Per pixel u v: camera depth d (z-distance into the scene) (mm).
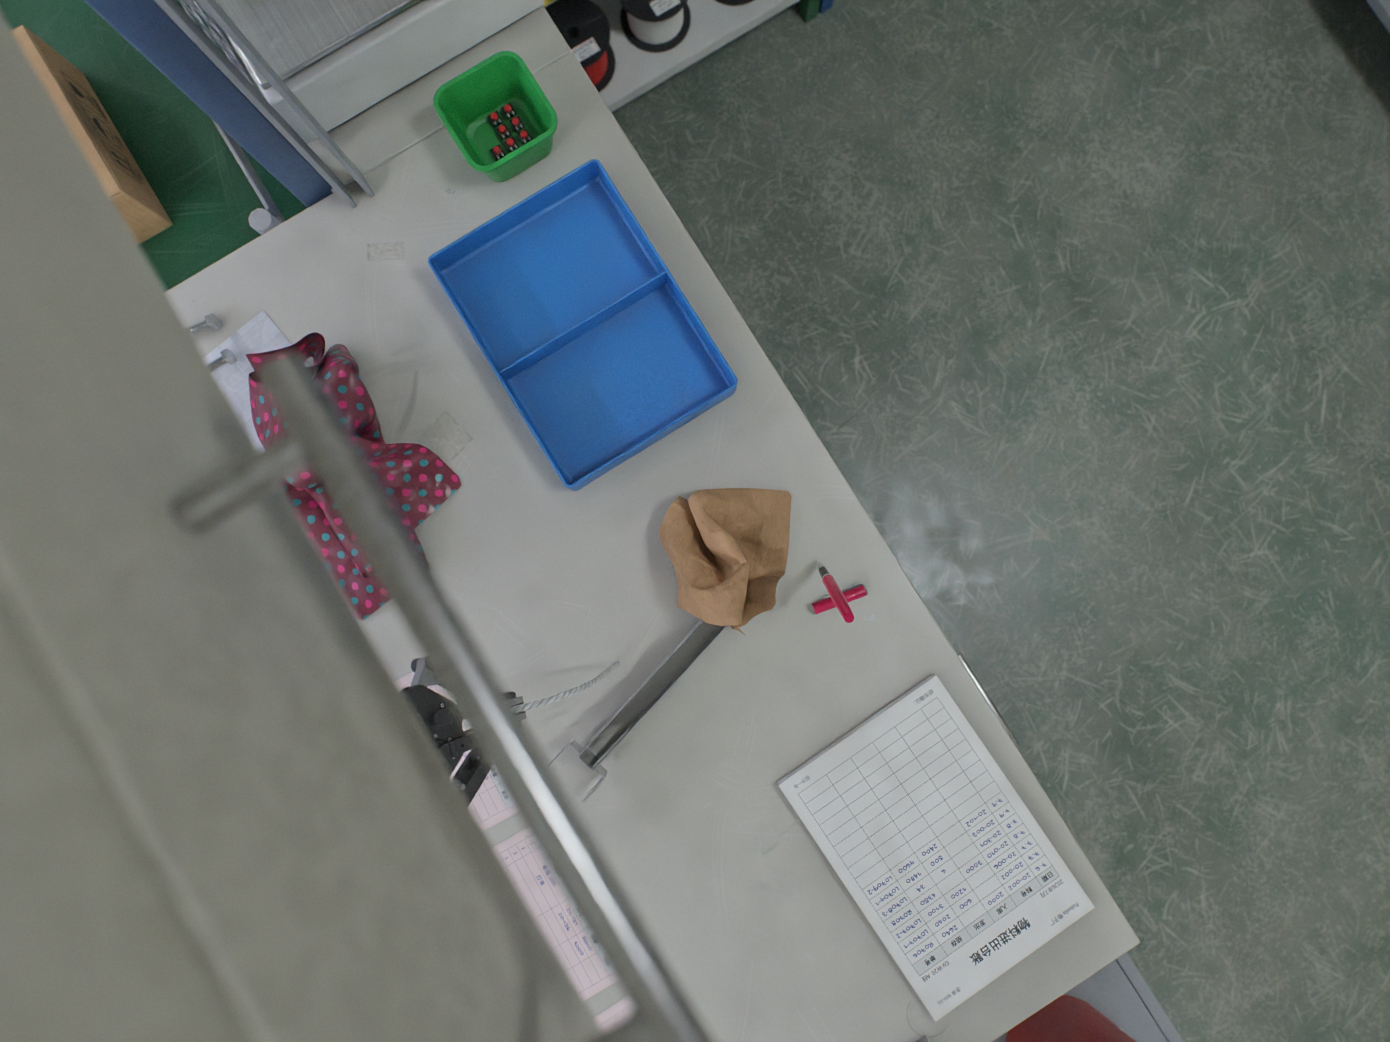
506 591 837
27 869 102
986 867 808
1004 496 1752
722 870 819
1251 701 1724
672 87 1813
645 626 835
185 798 128
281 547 216
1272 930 1691
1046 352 1775
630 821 822
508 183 867
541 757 177
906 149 1805
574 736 827
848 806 812
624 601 837
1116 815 1706
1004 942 803
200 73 654
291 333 855
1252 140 1811
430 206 865
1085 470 1757
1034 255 1790
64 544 136
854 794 813
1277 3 1833
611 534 842
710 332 857
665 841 820
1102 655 1729
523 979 203
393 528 177
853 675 833
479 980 184
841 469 1754
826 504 845
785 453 849
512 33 879
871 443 1759
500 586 837
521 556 840
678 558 784
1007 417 1764
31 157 212
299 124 825
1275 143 1810
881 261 1787
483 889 211
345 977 144
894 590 839
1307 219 1798
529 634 834
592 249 859
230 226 924
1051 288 1785
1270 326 1781
